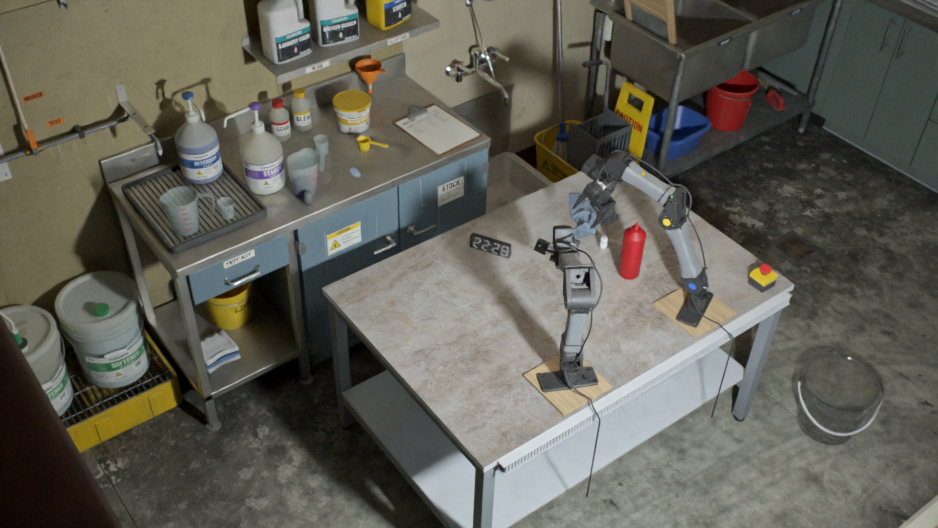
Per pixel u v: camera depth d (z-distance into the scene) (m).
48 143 3.491
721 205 5.149
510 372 3.258
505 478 3.572
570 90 5.174
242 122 3.981
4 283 3.746
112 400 4.070
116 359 3.862
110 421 3.908
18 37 3.271
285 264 3.715
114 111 3.633
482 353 3.319
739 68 4.899
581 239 3.764
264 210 3.605
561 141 5.008
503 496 3.515
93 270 3.964
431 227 4.030
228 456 3.914
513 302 3.503
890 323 4.526
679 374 3.957
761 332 3.757
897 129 5.230
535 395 3.187
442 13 4.344
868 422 3.886
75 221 3.789
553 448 3.675
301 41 3.709
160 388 3.983
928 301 4.638
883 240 4.961
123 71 3.567
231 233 3.553
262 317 4.205
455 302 3.498
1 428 0.310
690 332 3.392
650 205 3.924
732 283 3.595
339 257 3.867
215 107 3.890
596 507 3.767
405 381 3.228
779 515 3.754
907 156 5.245
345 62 4.160
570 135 4.778
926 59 4.940
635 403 3.842
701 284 3.379
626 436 3.722
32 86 3.392
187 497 3.769
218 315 4.080
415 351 3.321
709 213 5.098
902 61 5.051
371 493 3.796
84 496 0.296
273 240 3.611
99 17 3.401
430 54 4.434
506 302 3.503
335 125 4.070
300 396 4.148
